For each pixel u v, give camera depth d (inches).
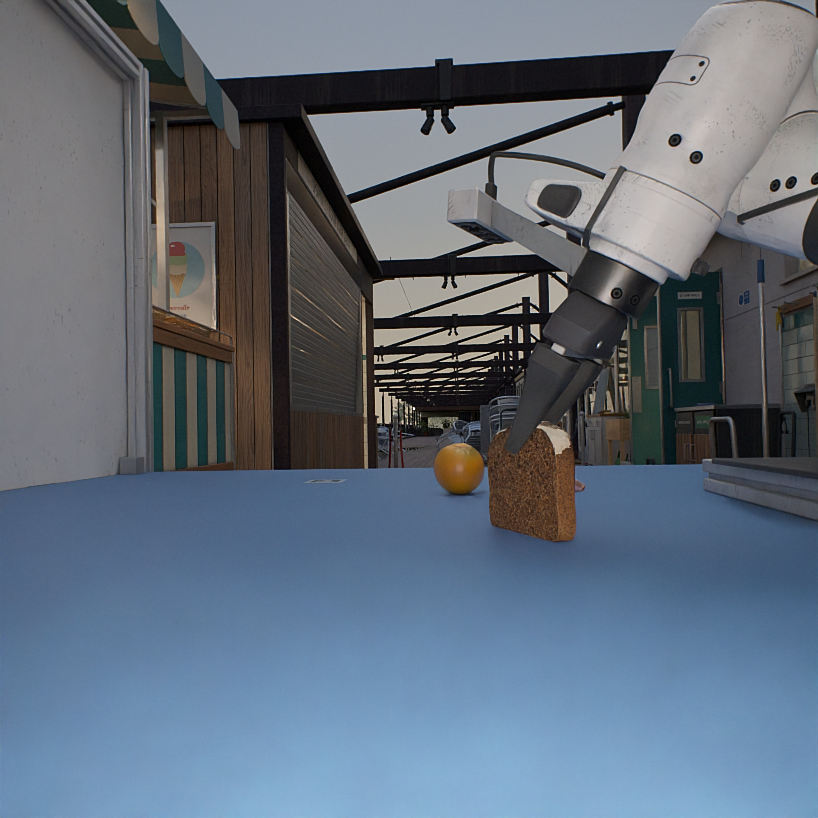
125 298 57.85
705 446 190.74
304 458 167.03
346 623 11.77
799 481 23.92
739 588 13.80
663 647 10.25
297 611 12.62
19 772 6.89
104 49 54.20
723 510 25.94
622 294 18.71
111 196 56.24
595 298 18.91
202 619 12.23
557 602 12.91
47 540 21.81
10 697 8.85
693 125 17.11
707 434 189.28
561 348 18.61
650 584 14.24
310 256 182.45
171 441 91.60
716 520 23.34
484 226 20.67
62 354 48.77
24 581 15.79
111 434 55.35
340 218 224.75
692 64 17.18
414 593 13.80
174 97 115.45
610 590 13.77
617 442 335.31
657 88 18.03
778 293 183.67
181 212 155.04
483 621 11.74
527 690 8.67
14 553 19.56
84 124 52.36
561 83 154.48
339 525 23.72
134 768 6.89
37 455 45.94
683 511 25.83
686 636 10.76
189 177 155.09
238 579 15.44
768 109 16.99
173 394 92.55
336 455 210.16
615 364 373.32
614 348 20.79
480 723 7.74
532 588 14.04
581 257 19.75
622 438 294.18
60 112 49.31
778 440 176.69
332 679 9.17
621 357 682.73
